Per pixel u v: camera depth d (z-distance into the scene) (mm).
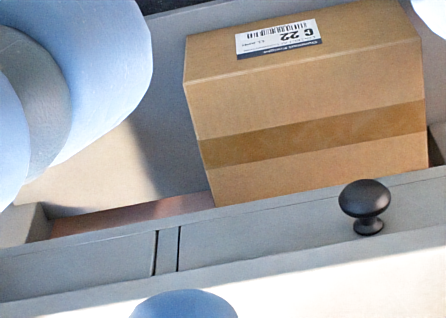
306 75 798
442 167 518
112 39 88
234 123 832
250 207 531
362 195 458
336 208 504
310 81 802
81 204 1071
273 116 827
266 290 410
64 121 78
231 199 893
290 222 503
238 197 892
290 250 478
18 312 431
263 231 501
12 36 76
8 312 433
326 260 406
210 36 897
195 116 827
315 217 501
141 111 982
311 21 868
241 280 409
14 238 999
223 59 833
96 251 527
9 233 1012
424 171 519
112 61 87
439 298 414
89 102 83
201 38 898
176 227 532
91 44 83
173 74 951
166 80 956
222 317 120
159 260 504
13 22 79
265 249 485
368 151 855
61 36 79
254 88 807
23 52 75
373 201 453
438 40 926
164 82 958
